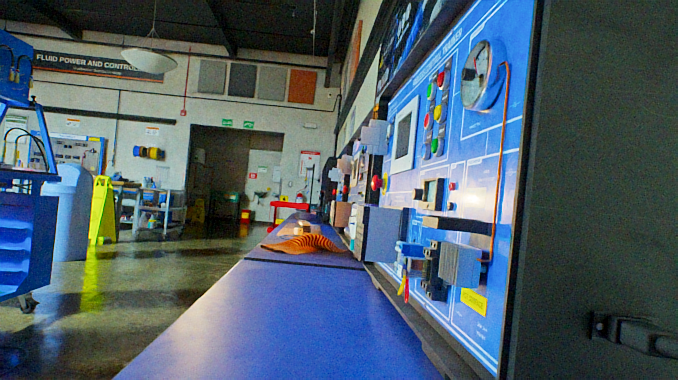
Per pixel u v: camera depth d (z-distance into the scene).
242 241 6.845
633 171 0.289
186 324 0.498
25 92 2.550
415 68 0.753
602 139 0.288
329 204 2.276
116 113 8.408
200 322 0.511
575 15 0.281
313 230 2.123
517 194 0.288
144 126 8.526
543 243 0.280
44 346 1.981
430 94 0.595
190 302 2.957
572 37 0.281
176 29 7.943
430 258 0.470
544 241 0.280
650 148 0.290
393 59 2.522
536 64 0.289
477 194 0.410
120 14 7.487
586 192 0.288
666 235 0.290
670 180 0.291
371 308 0.665
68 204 3.915
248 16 7.044
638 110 0.290
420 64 0.717
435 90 0.590
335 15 5.236
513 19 0.370
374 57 3.437
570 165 0.287
